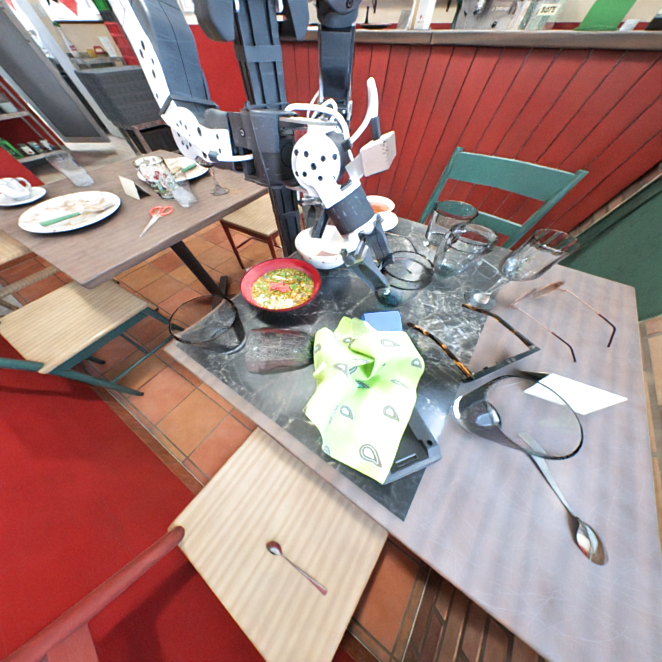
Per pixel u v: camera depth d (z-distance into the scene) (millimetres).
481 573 221
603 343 378
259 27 299
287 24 337
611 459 278
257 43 309
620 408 314
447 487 262
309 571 404
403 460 259
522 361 359
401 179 1476
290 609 378
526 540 235
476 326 397
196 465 868
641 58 752
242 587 393
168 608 412
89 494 520
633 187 976
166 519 589
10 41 2201
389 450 249
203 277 1109
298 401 319
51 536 402
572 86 864
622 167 953
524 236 1354
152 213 632
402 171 1434
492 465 274
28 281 1100
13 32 2149
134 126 2031
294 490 475
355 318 371
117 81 1817
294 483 482
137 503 579
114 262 511
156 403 1008
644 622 202
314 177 225
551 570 222
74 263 510
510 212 1295
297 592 390
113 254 529
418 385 333
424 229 584
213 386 335
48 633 239
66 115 2734
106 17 1870
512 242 747
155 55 243
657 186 862
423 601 651
